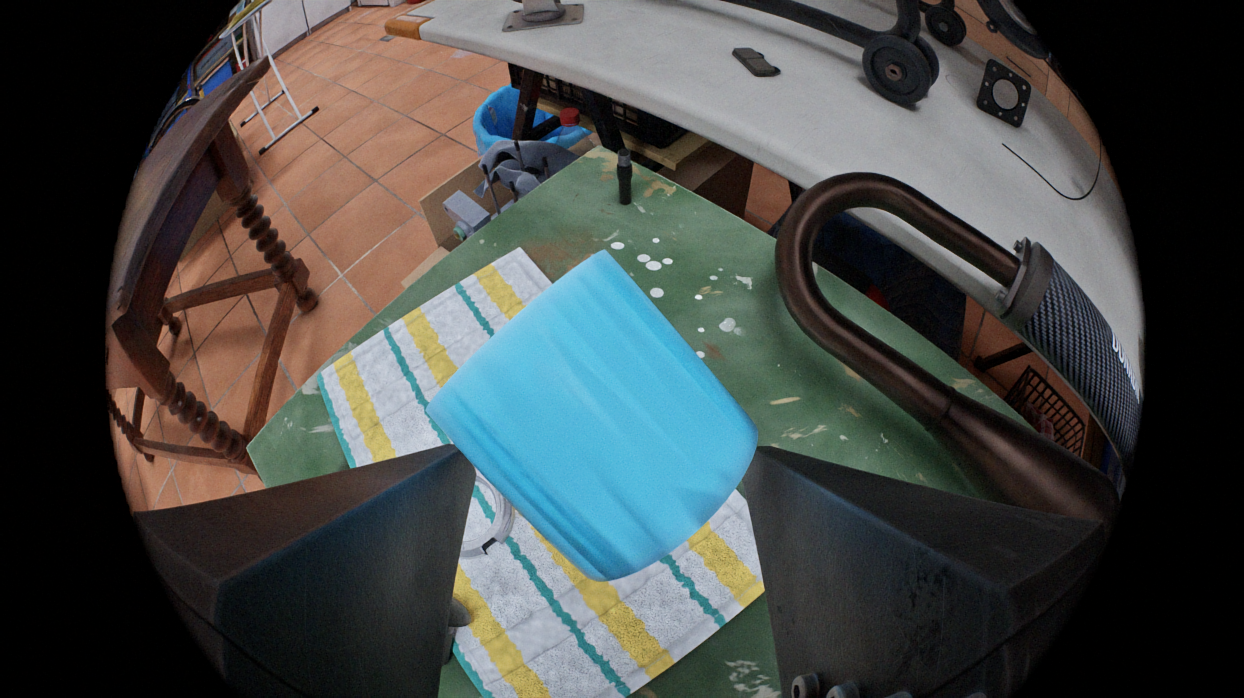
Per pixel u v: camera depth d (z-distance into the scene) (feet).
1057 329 0.706
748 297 1.219
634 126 2.758
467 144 5.322
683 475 0.295
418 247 4.485
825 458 1.001
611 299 0.309
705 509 0.297
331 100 6.487
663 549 0.294
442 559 0.294
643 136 2.672
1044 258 0.713
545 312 0.285
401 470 0.267
